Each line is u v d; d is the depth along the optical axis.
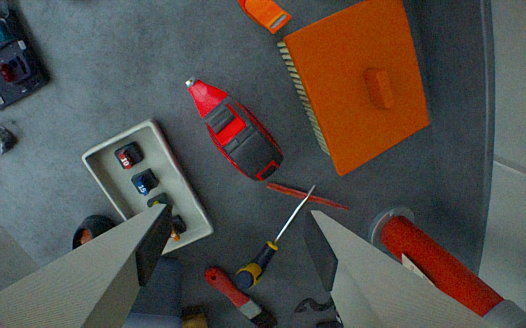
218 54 0.286
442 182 0.418
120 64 0.265
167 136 0.307
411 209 0.449
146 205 0.329
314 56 0.250
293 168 0.362
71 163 0.290
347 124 0.286
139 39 0.261
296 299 0.467
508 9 0.218
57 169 0.288
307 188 0.379
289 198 0.379
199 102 0.285
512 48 0.234
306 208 0.392
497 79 0.268
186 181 0.316
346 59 0.258
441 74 0.326
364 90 0.275
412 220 0.444
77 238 0.307
